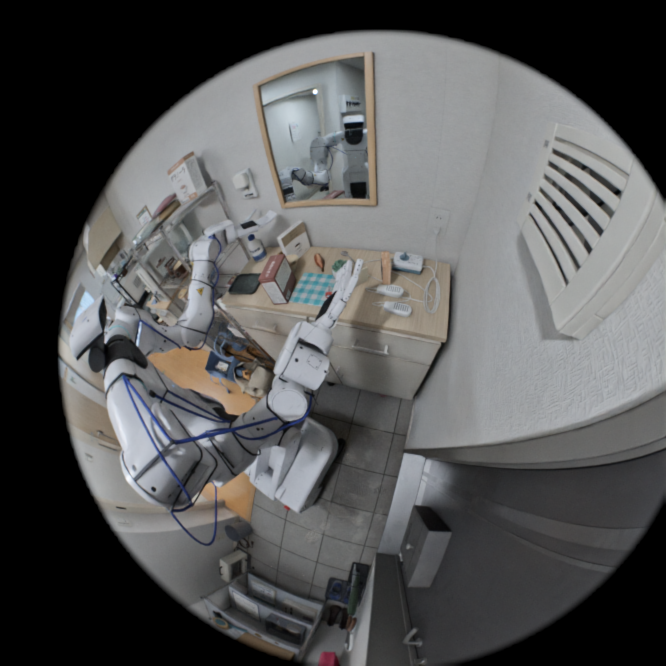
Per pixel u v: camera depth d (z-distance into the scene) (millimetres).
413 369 900
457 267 776
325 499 1208
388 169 501
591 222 83
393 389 1230
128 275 718
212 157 376
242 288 766
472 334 470
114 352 137
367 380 1187
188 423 349
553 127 50
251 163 464
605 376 86
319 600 732
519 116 122
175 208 450
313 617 512
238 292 740
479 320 432
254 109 229
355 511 1172
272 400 387
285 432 890
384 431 1428
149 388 209
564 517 149
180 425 205
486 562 256
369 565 959
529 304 223
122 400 114
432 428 688
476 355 416
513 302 272
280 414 402
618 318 75
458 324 634
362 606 582
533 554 156
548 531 162
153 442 126
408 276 764
